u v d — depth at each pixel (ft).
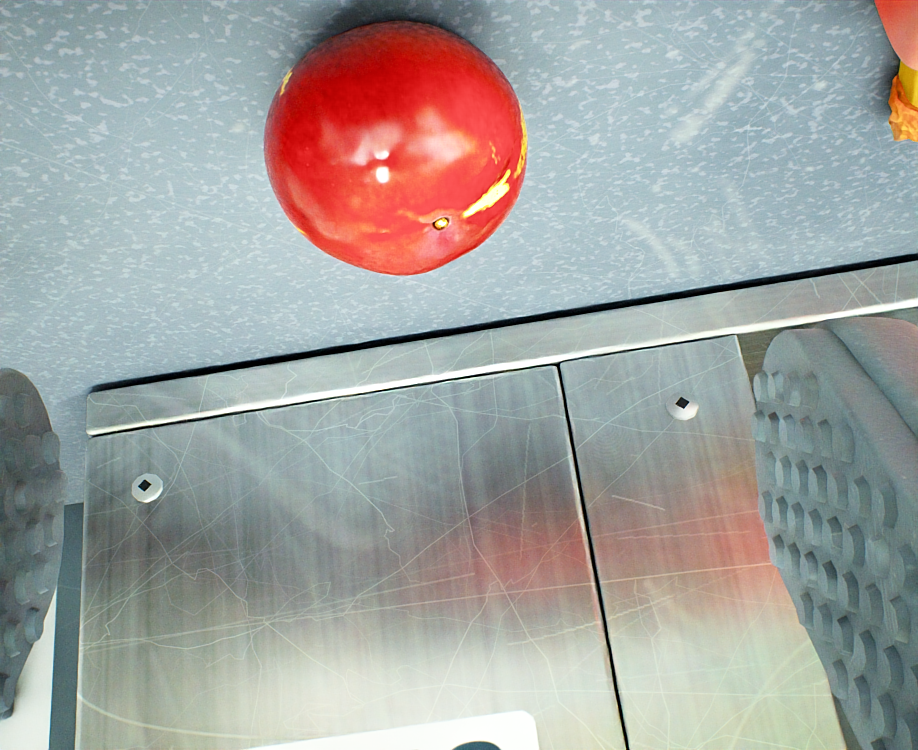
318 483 0.890
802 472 0.327
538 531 0.849
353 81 0.566
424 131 0.562
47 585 0.354
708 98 0.717
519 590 0.833
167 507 0.899
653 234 0.846
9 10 0.600
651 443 0.866
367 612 0.841
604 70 0.684
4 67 0.635
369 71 0.566
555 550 0.842
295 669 0.831
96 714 0.838
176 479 0.908
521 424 0.887
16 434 0.341
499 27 0.644
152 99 0.667
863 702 0.290
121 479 0.914
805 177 0.803
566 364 0.904
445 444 0.889
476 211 0.594
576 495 0.858
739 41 0.675
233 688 0.832
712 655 0.796
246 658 0.840
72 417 1.010
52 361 0.920
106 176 0.724
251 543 0.877
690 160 0.771
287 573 0.862
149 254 0.803
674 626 0.807
